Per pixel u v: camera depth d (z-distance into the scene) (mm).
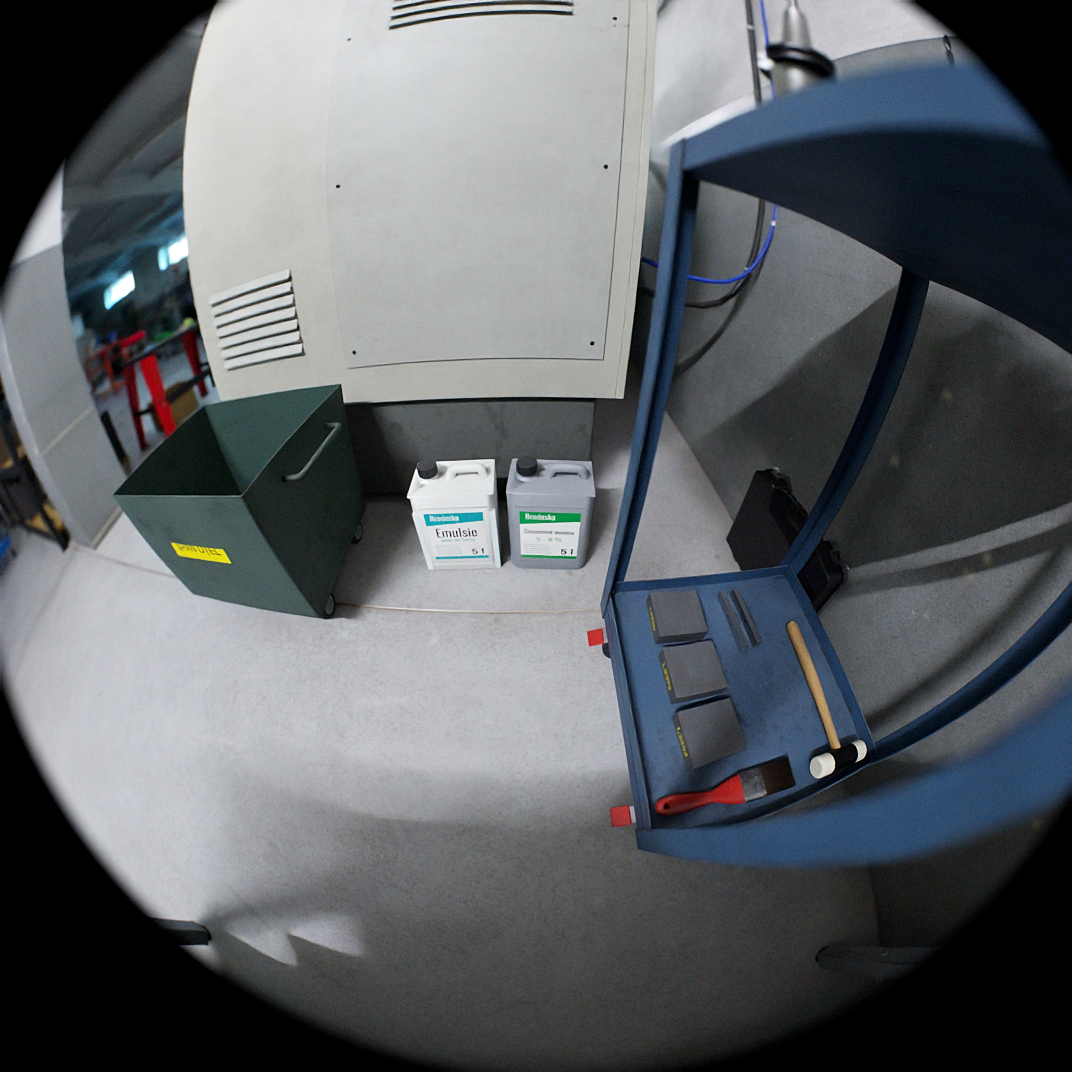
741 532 914
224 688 509
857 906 185
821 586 585
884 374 409
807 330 671
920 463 407
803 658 515
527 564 897
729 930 241
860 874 247
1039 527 174
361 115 387
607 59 365
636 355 2085
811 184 166
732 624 591
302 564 568
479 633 754
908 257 232
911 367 403
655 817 347
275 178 424
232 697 500
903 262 267
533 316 733
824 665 517
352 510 810
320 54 240
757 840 131
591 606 829
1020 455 209
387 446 926
